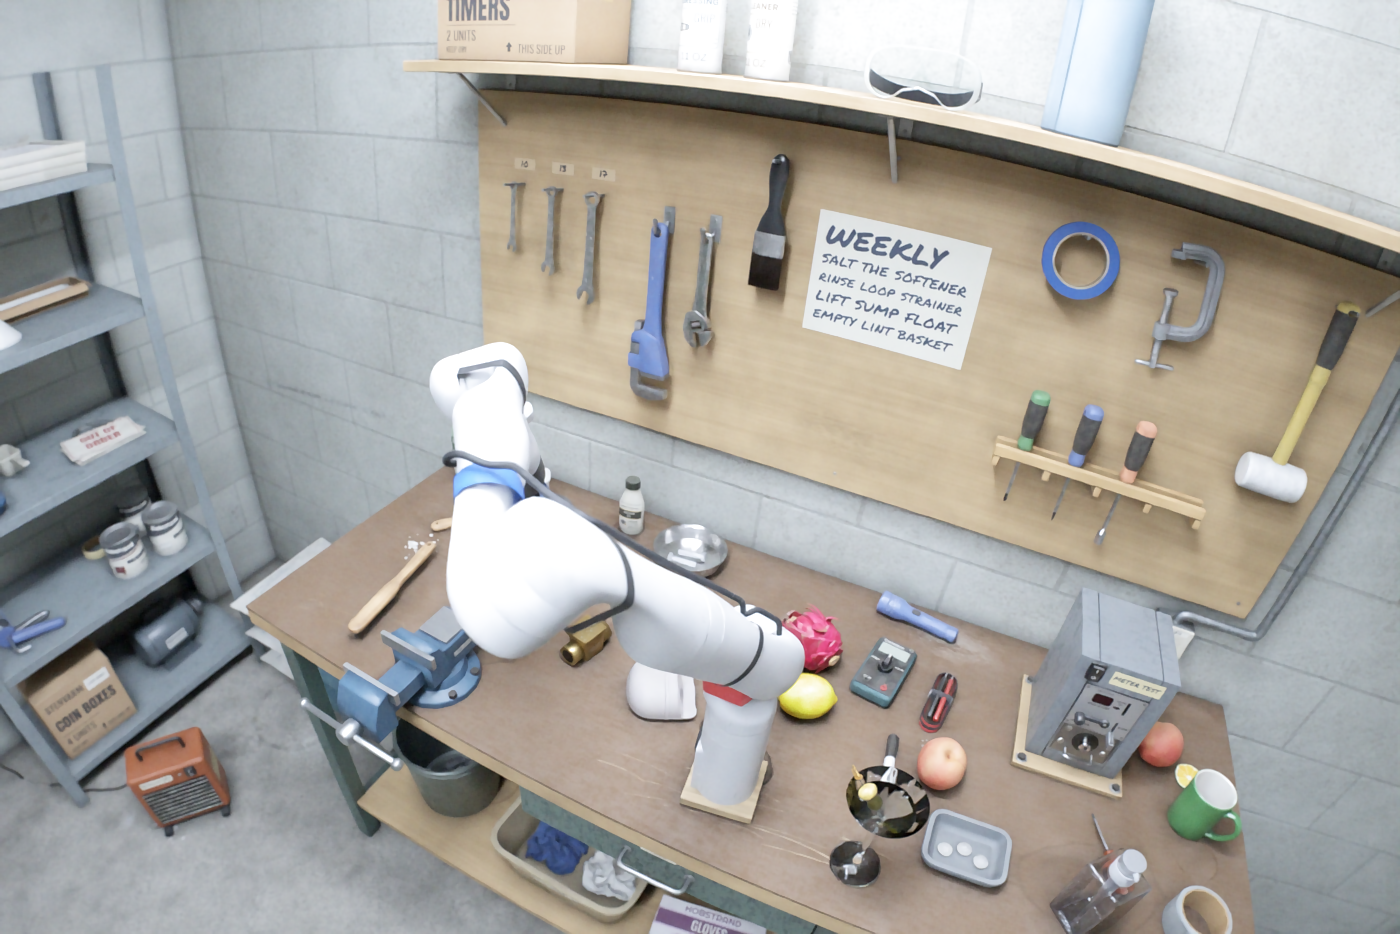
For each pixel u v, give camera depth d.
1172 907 0.829
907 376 1.190
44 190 1.177
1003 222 1.004
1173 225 0.893
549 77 1.220
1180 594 1.135
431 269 1.558
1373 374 0.838
